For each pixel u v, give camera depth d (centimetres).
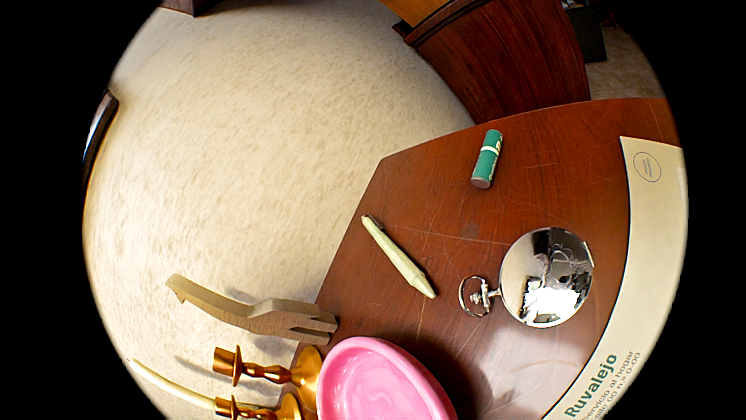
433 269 11.4
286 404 11.7
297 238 23.0
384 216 19.4
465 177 13.1
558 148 7.3
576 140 6.2
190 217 13.7
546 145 8.1
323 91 24.2
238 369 7.9
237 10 10.4
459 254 10.4
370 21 28.5
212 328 13.6
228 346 14.5
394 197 19.8
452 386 5.7
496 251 8.6
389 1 22.8
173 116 10.2
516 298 5.6
